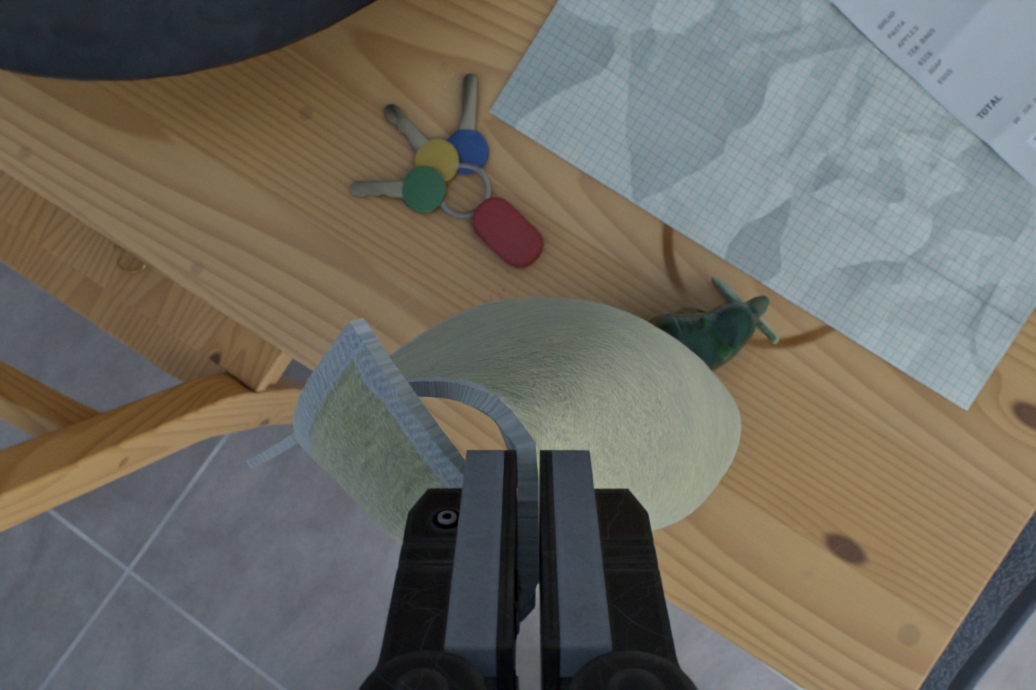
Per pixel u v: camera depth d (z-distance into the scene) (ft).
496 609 0.289
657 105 1.504
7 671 4.049
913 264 1.484
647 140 1.505
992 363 1.477
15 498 1.585
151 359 2.518
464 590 0.297
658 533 1.504
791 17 1.495
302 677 3.987
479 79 1.521
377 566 3.973
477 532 0.324
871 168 1.488
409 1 1.528
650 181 1.504
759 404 1.497
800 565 1.493
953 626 1.481
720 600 1.499
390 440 0.428
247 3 1.314
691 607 1.501
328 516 3.984
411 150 1.527
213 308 2.510
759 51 1.497
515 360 0.552
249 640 3.999
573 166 1.513
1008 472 1.478
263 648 3.995
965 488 1.481
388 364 0.424
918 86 1.485
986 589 3.833
